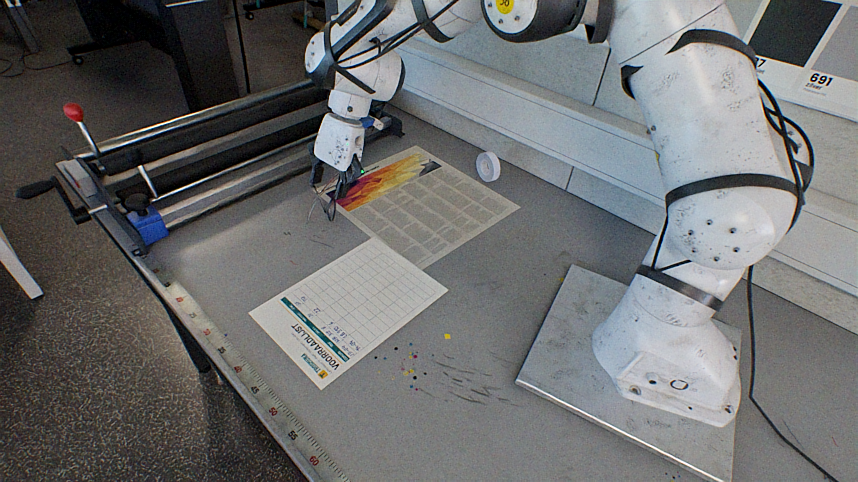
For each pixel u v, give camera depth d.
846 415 0.704
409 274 0.886
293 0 4.949
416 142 1.263
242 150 1.120
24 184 2.529
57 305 1.922
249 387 0.697
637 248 0.973
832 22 0.658
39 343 1.782
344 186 0.997
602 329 0.750
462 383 0.718
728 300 0.872
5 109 3.145
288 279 0.866
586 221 1.034
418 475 0.613
